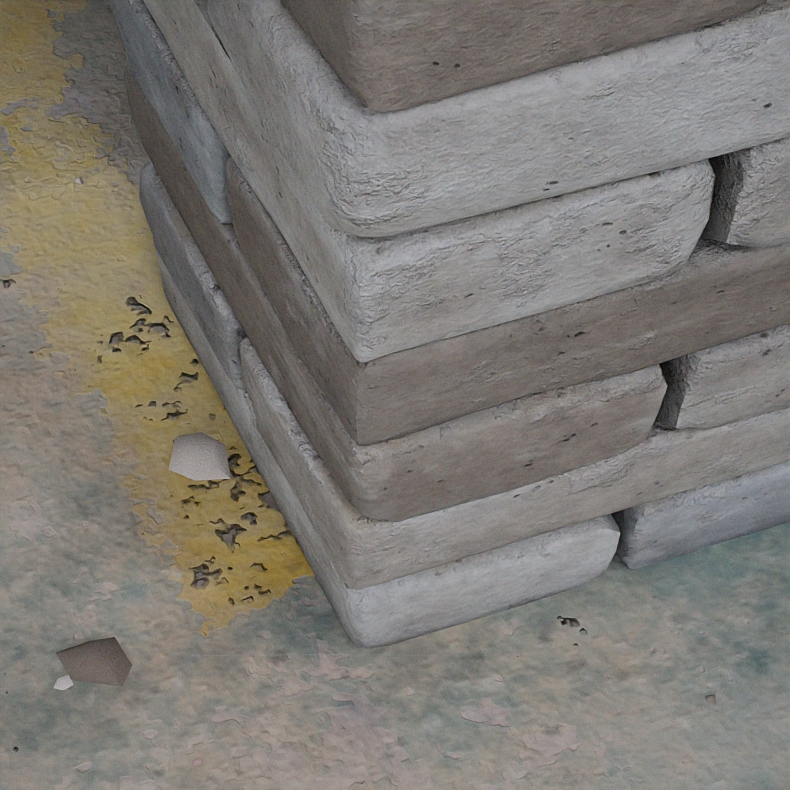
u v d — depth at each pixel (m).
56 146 0.978
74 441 0.887
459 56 0.485
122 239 0.948
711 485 0.805
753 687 0.824
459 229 0.558
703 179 0.578
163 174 0.786
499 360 0.634
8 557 0.856
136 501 0.871
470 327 0.607
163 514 0.867
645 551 0.834
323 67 0.508
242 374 0.807
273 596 0.846
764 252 0.635
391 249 0.555
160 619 0.840
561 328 0.630
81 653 0.825
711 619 0.841
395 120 0.499
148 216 0.845
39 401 0.899
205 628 0.838
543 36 0.489
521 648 0.833
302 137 0.534
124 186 0.965
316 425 0.706
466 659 0.831
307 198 0.573
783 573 0.853
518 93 0.505
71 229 0.951
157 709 0.818
